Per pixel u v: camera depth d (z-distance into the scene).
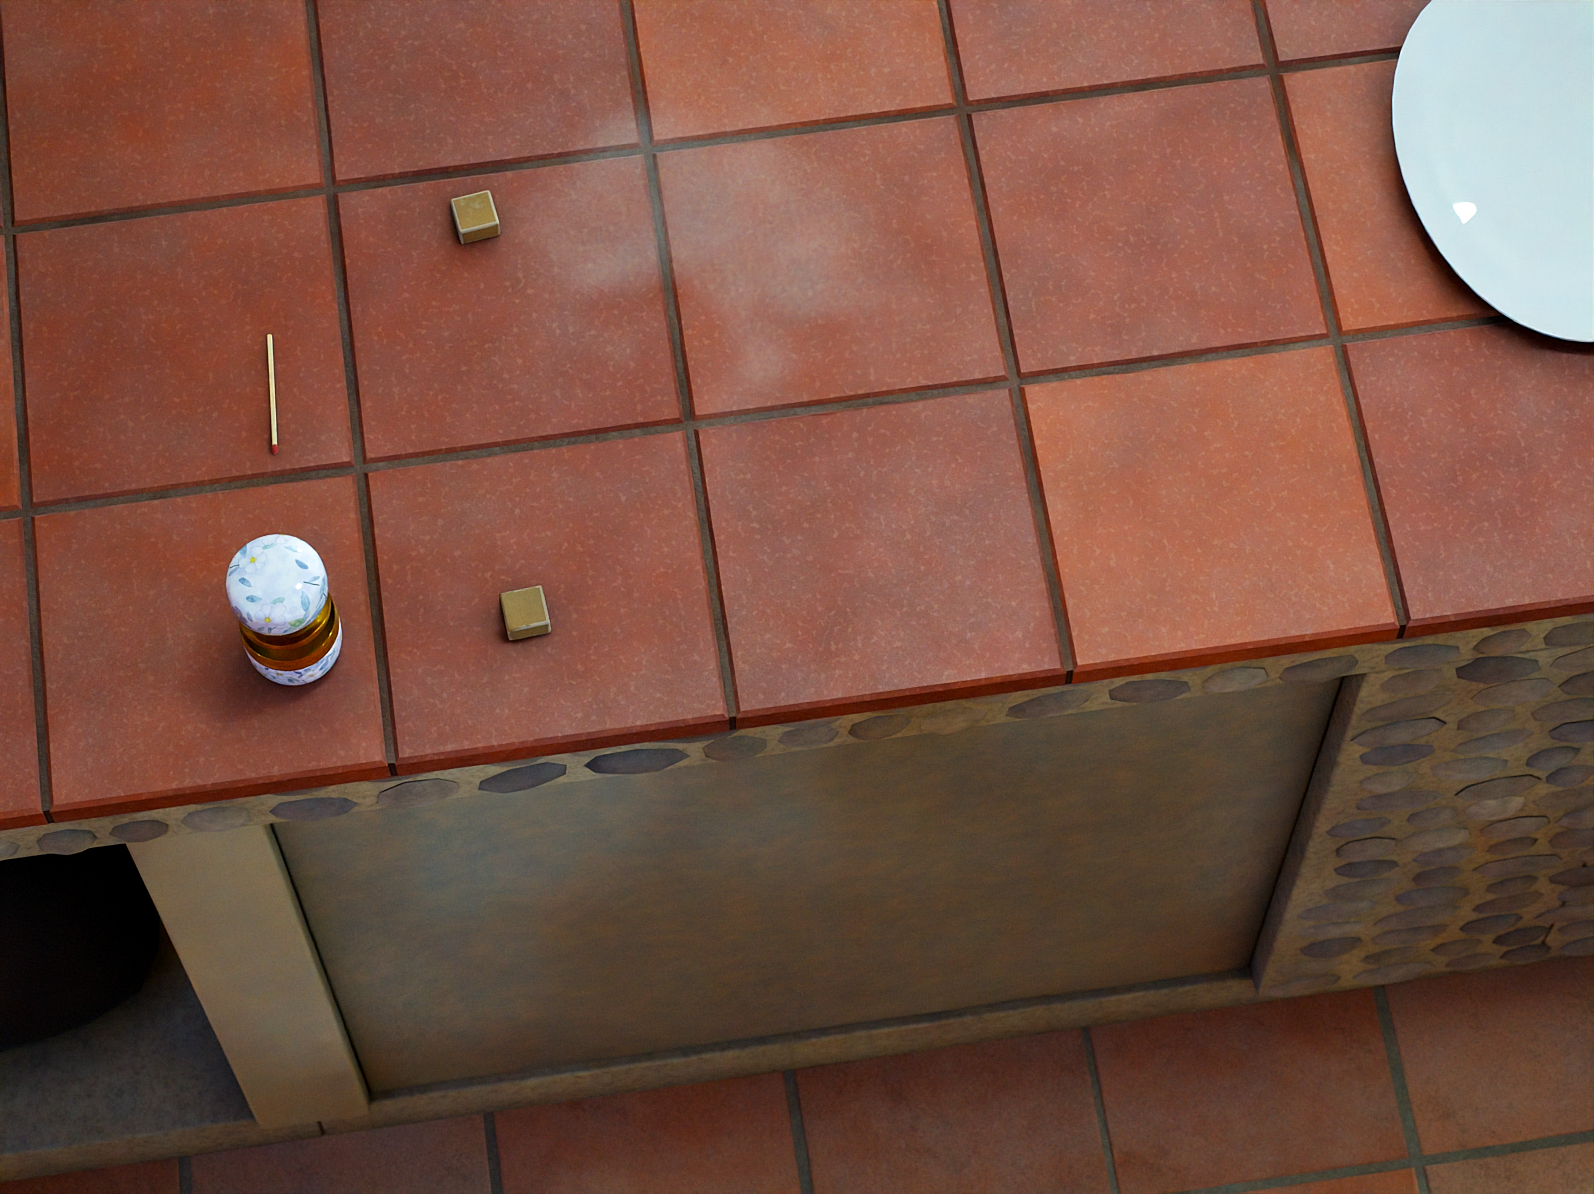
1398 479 2.642
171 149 2.753
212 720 2.561
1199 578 2.609
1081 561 2.614
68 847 2.631
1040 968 3.322
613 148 2.757
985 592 2.604
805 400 2.667
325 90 2.776
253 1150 3.420
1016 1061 3.458
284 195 2.741
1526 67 2.777
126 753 2.550
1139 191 2.741
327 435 2.654
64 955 3.195
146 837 2.639
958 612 2.597
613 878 2.955
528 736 2.557
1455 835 3.058
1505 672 2.741
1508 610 2.601
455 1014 3.197
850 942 3.181
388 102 2.771
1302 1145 3.425
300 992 3.028
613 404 2.665
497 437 2.654
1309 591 2.605
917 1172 3.413
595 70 2.783
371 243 2.720
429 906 2.950
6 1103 3.355
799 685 2.573
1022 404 2.669
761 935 3.130
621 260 2.715
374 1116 3.390
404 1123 3.422
